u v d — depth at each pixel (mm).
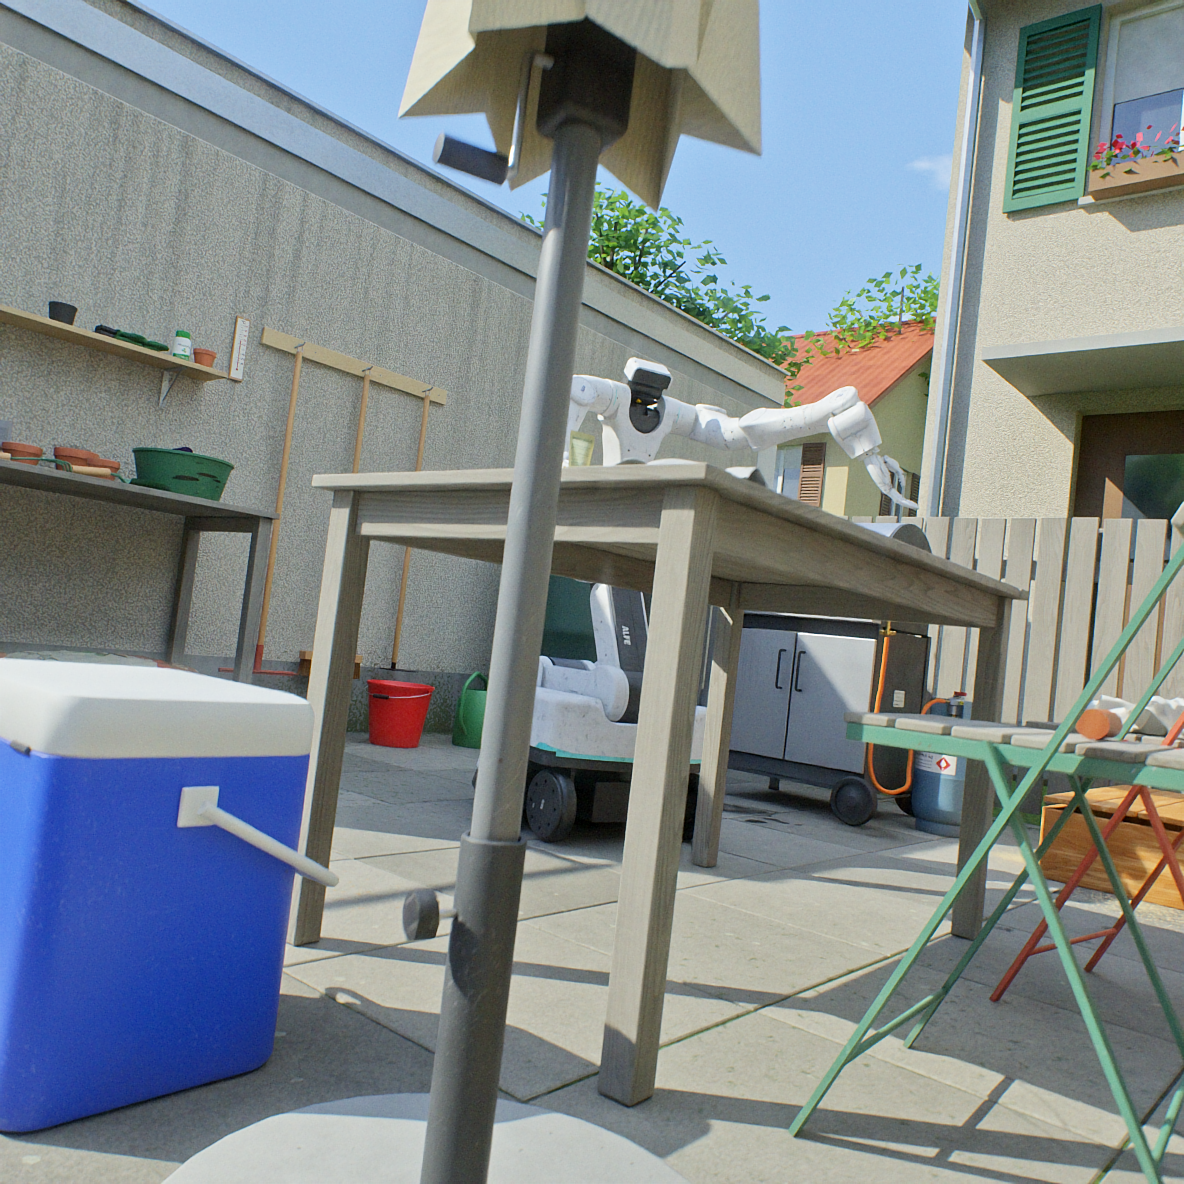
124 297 3675
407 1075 1149
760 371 7035
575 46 775
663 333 6126
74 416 3566
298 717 1120
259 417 4117
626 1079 1136
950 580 1870
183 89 3777
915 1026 1407
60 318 3387
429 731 4904
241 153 3990
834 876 2547
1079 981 968
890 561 1647
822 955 1826
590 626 4770
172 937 1022
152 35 3697
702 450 6549
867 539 1486
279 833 1110
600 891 2113
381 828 2495
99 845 960
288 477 4235
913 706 3762
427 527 1475
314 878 1190
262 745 1088
